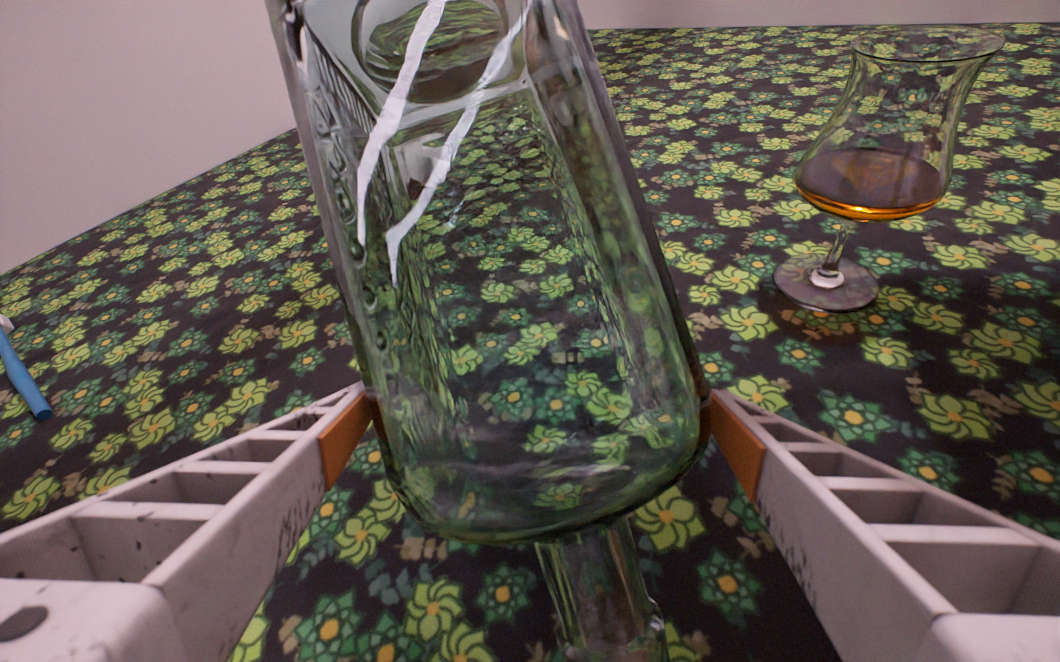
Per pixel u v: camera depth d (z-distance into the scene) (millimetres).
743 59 644
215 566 68
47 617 54
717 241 361
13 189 487
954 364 254
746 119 508
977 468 213
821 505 76
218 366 341
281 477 85
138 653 55
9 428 325
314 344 343
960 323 273
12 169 482
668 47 731
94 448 300
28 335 406
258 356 342
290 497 88
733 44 696
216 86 611
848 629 69
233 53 616
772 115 505
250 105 652
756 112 517
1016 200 345
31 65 471
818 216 365
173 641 60
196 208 549
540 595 202
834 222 357
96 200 545
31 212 503
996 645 51
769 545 203
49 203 513
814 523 78
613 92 625
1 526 268
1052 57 508
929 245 324
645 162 470
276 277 416
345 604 211
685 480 229
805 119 487
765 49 660
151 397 327
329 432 102
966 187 365
